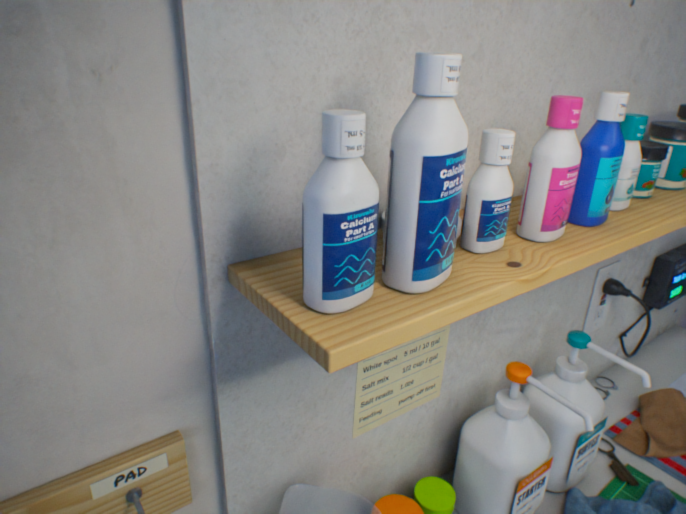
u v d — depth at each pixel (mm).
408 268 418
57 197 385
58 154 375
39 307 404
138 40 381
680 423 966
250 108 435
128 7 370
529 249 531
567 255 519
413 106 390
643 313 1185
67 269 407
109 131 390
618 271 1011
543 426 820
